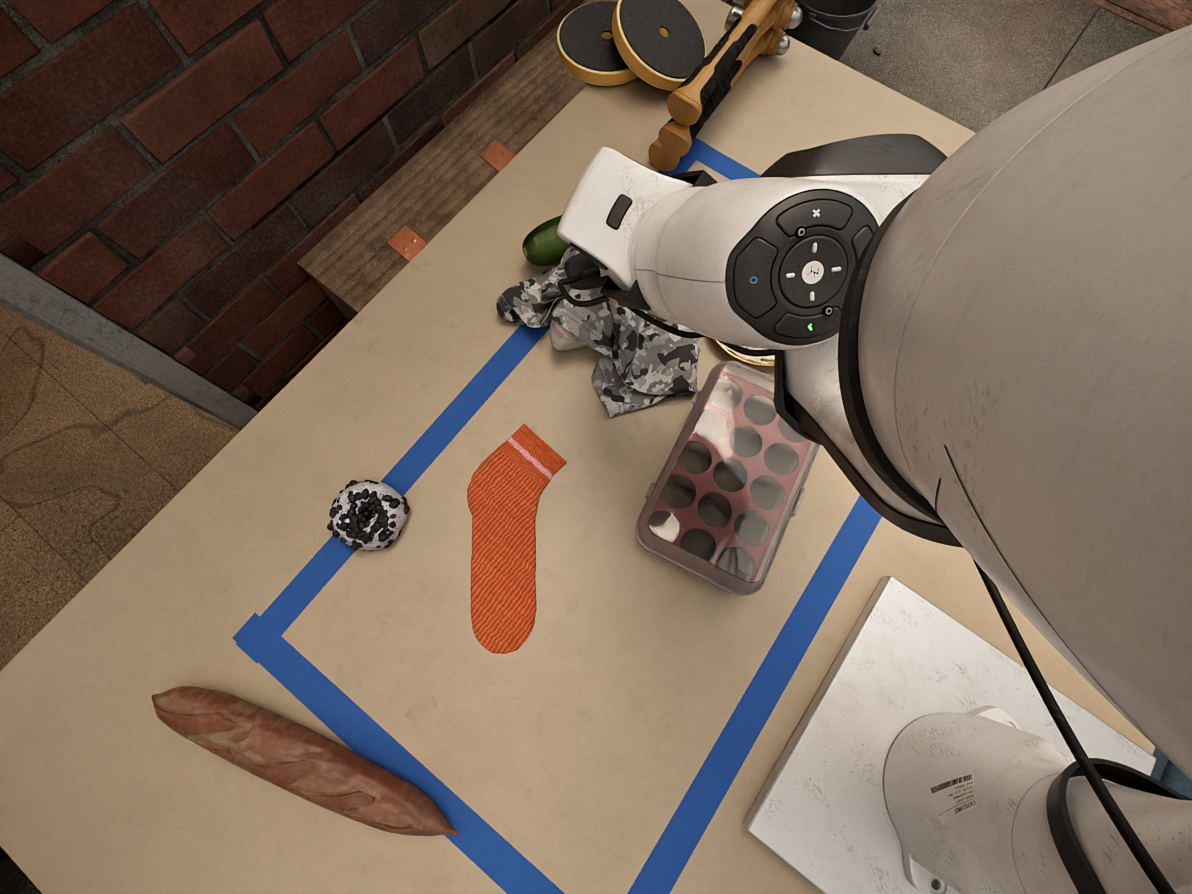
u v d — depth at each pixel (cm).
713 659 56.6
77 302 70.0
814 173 27.4
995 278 7.9
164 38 61.2
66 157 60.6
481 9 94.1
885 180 27.1
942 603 58.6
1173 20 213.7
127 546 59.4
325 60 77.5
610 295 38.5
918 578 59.3
